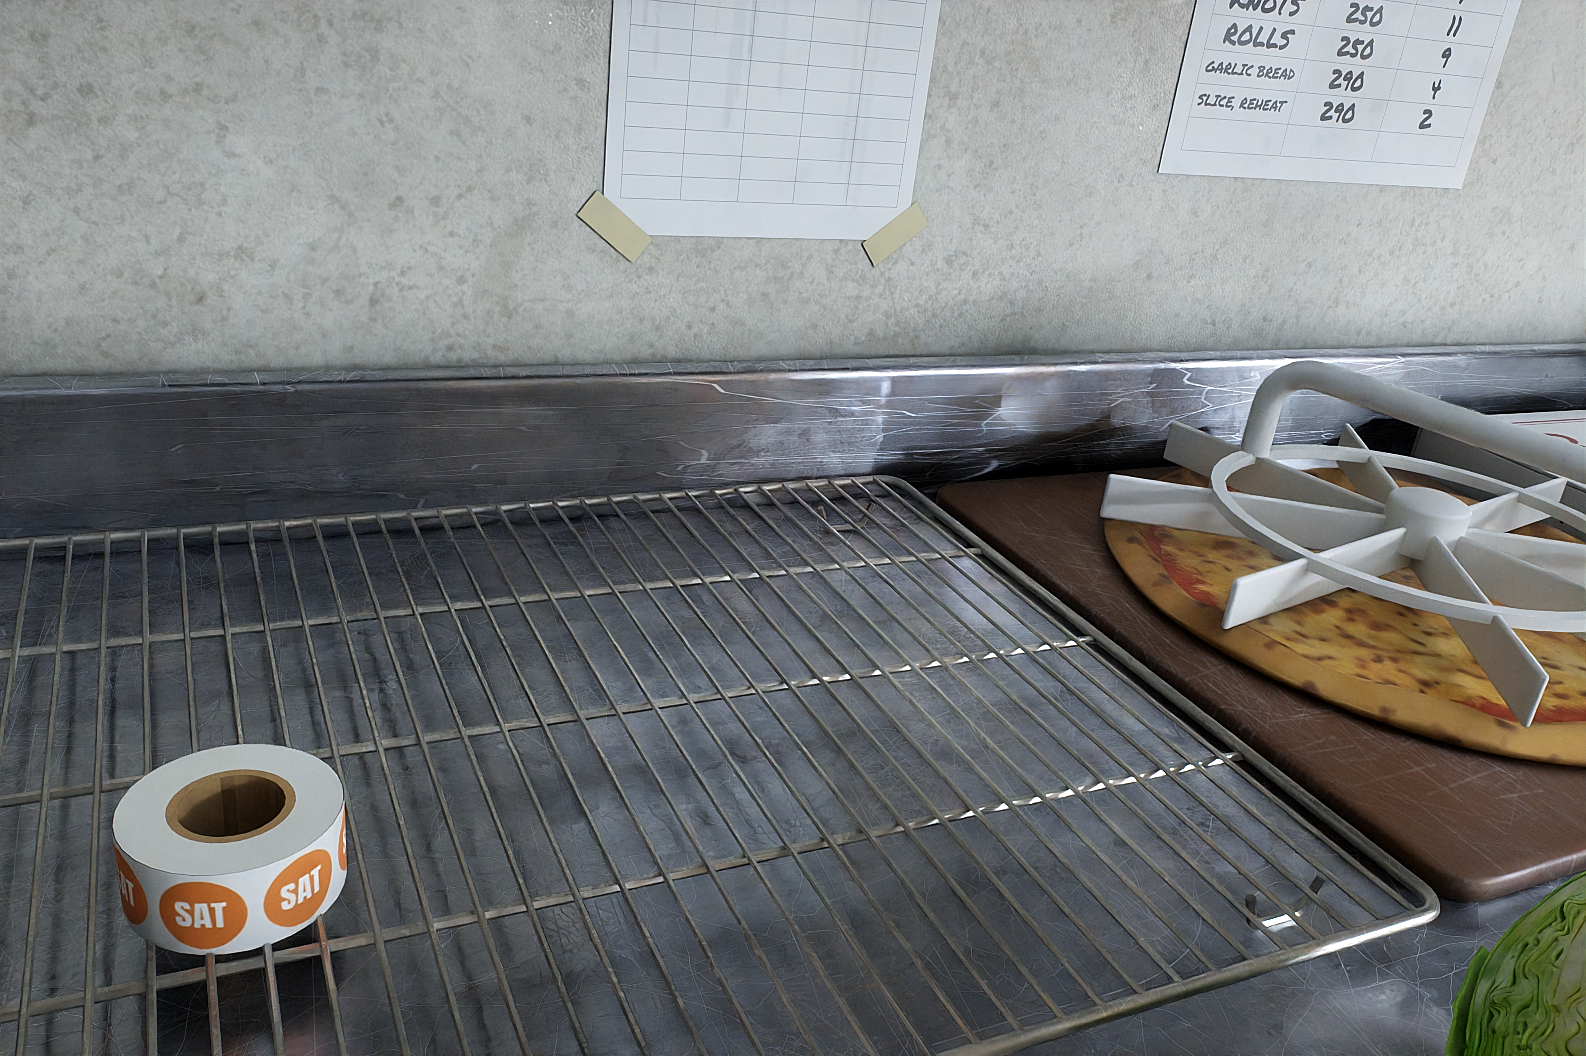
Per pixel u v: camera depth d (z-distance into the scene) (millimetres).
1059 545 757
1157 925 473
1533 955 402
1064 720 599
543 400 706
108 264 628
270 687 552
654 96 702
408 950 420
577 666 595
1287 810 514
